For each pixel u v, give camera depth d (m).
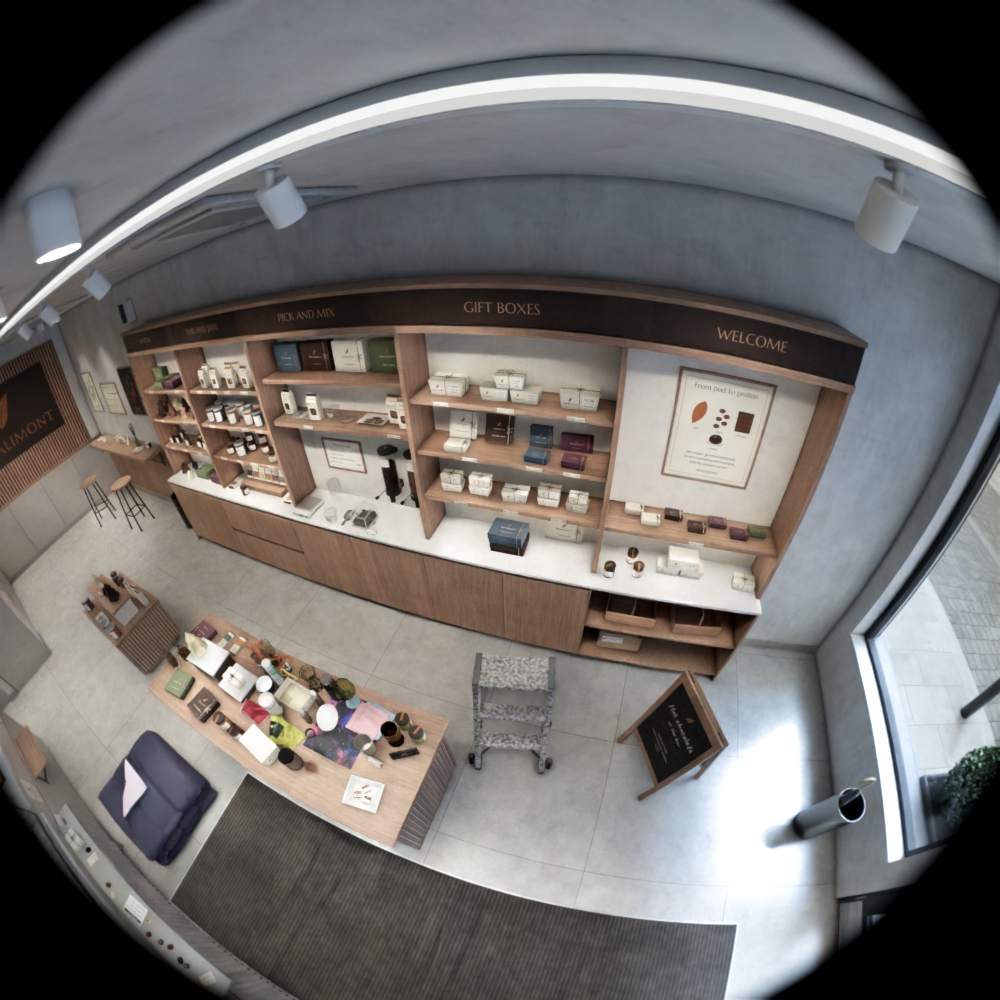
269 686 1.896
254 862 1.598
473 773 2.233
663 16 0.204
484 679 2.039
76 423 4.139
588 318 1.631
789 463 1.921
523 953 1.288
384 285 1.826
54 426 3.767
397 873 1.678
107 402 3.985
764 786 1.892
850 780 1.590
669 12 0.195
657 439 2.139
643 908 1.432
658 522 2.225
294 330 2.105
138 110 0.236
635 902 1.471
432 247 1.901
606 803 2.010
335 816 1.376
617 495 2.432
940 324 1.156
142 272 2.525
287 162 0.755
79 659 2.566
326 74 0.327
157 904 1.062
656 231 1.537
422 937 1.363
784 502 2.007
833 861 1.332
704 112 0.426
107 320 3.055
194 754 2.125
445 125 0.670
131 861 1.345
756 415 1.847
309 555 3.249
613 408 2.015
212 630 2.129
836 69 0.192
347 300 1.909
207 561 3.777
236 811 1.854
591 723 2.479
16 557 3.304
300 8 0.172
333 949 1.242
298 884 1.540
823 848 1.426
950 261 0.969
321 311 1.989
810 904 1.168
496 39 0.289
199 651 1.846
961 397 1.267
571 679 2.774
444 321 1.840
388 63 0.330
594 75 0.337
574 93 0.380
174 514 4.458
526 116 0.621
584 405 1.979
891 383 1.447
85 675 2.445
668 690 1.965
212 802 1.866
